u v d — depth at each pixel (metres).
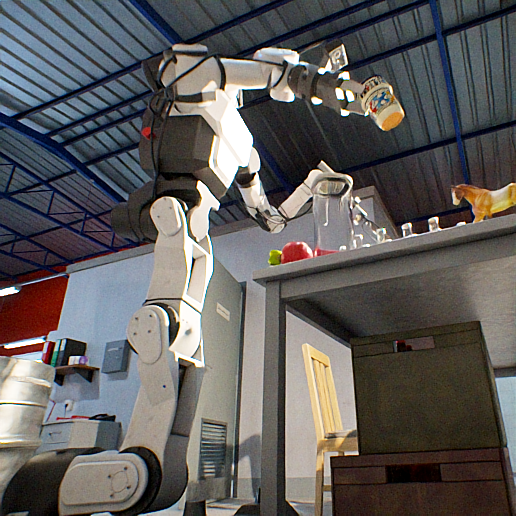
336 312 1.309
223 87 1.007
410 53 5.441
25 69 5.376
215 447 3.632
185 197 1.333
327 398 2.753
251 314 4.462
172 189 1.255
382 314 1.347
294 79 1.084
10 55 5.187
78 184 9.821
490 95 5.975
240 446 3.939
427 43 5.325
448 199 7.771
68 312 5.582
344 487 0.877
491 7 4.946
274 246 4.695
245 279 4.671
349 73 5.704
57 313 12.277
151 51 5.293
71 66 5.363
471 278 1.095
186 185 1.242
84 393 4.929
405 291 1.163
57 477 0.956
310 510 2.660
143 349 1.012
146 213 1.242
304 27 5.143
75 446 4.041
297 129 6.483
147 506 0.898
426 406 1.062
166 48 5.233
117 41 5.099
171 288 1.122
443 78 5.732
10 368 1.137
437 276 1.073
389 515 0.825
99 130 6.461
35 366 1.196
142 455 0.940
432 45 5.346
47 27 4.849
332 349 3.960
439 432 1.030
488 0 4.883
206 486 3.302
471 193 1.008
